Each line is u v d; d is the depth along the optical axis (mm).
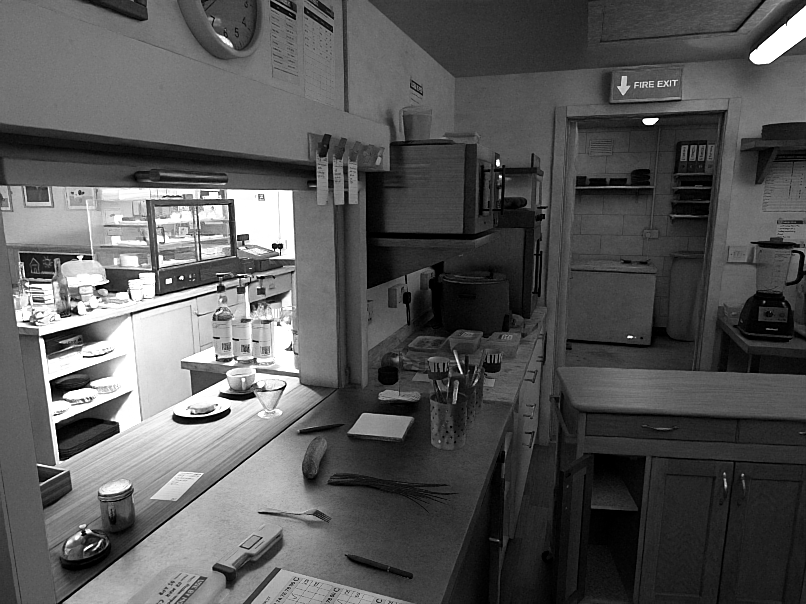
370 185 1955
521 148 3288
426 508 1211
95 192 5788
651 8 2081
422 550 1068
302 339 1974
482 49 2689
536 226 2974
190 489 1290
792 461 1828
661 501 1909
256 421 1679
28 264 6263
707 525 1911
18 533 760
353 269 1936
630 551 2035
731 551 1913
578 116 3161
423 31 2394
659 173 6070
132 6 975
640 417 1861
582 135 6236
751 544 1906
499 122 3299
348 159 1502
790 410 1822
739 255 3017
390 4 2056
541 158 3264
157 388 3658
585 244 6442
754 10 2102
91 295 3425
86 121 724
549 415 3522
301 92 1596
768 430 1818
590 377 2155
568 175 3373
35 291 3360
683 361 5385
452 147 1843
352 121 1527
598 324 5937
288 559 1041
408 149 1890
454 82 3329
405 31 2393
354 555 1038
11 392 739
